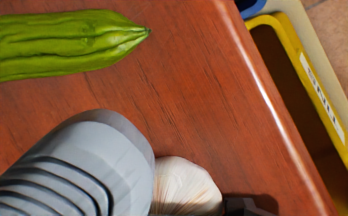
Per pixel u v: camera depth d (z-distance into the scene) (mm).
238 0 923
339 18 985
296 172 261
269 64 987
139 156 102
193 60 261
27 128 306
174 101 271
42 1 278
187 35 258
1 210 100
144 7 261
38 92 296
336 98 972
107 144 99
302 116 997
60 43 243
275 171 265
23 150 312
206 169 277
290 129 266
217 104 264
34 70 255
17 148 313
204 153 274
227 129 266
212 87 262
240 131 264
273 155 263
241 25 263
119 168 98
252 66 254
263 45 980
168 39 262
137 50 269
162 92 272
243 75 255
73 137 99
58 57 248
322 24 998
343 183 855
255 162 267
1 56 253
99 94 284
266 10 965
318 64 964
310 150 1012
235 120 263
